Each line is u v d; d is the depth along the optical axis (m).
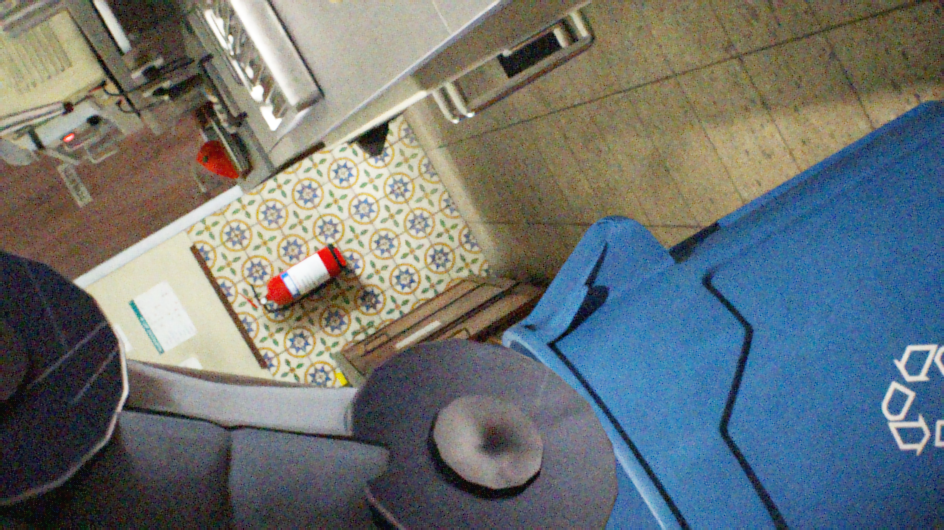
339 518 0.066
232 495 0.065
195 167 6.768
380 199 6.922
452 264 6.999
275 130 1.685
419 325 6.265
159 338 6.749
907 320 1.789
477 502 0.068
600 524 0.069
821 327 1.790
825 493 1.751
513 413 0.072
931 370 1.779
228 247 6.795
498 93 1.519
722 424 1.741
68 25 3.143
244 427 0.067
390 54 0.910
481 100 1.517
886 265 1.821
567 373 1.792
